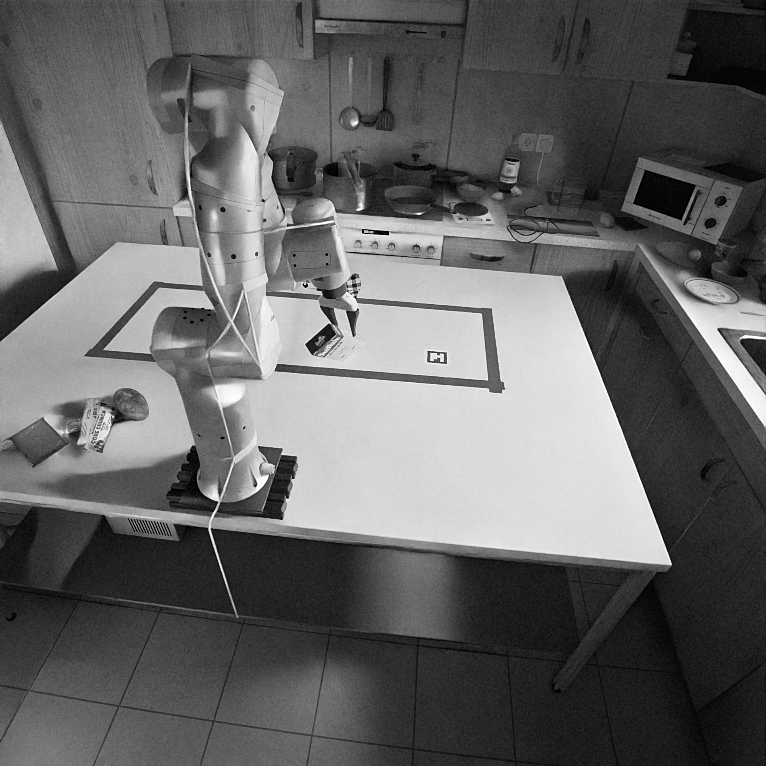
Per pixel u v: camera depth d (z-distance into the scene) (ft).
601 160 8.011
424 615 4.950
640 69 6.240
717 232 6.682
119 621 5.497
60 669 5.079
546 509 3.739
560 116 7.674
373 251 7.375
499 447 4.216
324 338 4.204
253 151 2.402
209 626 5.505
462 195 7.638
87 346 5.096
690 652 4.891
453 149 8.156
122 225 7.517
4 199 6.974
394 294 6.129
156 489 3.748
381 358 5.116
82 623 5.458
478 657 5.357
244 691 5.013
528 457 4.139
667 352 5.969
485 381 4.889
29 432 3.990
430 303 5.995
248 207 2.467
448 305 5.974
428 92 7.663
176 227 7.451
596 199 7.903
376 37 7.269
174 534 5.400
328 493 3.784
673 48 6.109
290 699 4.975
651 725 4.879
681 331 5.693
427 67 7.449
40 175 7.200
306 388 4.712
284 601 5.008
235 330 2.590
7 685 4.929
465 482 3.913
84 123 6.604
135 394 4.285
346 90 7.763
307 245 3.392
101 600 5.671
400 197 7.594
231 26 6.414
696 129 7.563
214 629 5.482
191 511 3.611
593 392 4.821
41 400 4.449
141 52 6.004
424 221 7.063
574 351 5.339
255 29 6.411
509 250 7.142
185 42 6.581
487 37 6.211
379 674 5.192
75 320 5.456
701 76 6.745
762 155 7.220
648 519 3.696
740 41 6.774
